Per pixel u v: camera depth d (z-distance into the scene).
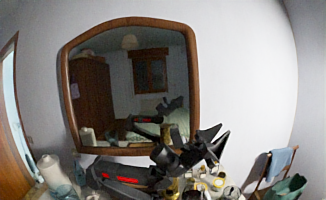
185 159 0.299
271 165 0.580
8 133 0.750
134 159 0.705
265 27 0.547
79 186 0.524
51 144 0.695
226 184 0.513
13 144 0.806
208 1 0.530
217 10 0.541
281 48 0.571
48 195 0.367
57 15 0.515
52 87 0.614
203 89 0.629
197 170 0.684
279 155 0.575
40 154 0.723
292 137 0.683
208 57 0.598
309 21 0.279
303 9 0.279
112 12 0.542
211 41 0.581
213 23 0.560
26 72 0.582
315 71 0.386
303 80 0.545
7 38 0.477
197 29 0.569
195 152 0.293
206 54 0.595
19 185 0.633
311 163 0.362
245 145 0.704
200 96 0.636
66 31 0.548
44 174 0.358
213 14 0.548
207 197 0.372
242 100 0.643
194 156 0.286
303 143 0.524
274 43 0.567
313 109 0.442
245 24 0.552
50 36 0.545
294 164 0.578
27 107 0.637
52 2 0.482
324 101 0.313
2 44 0.477
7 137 0.718
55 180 0.394
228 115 0.659
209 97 0.638
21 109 0.639
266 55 0.587
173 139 0.286
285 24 0.522
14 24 0.457
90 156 0.705
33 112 0.645
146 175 0.321
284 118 0.677
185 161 0.297
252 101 0.645
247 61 0.599
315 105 0.419
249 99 0.642
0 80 0.631
